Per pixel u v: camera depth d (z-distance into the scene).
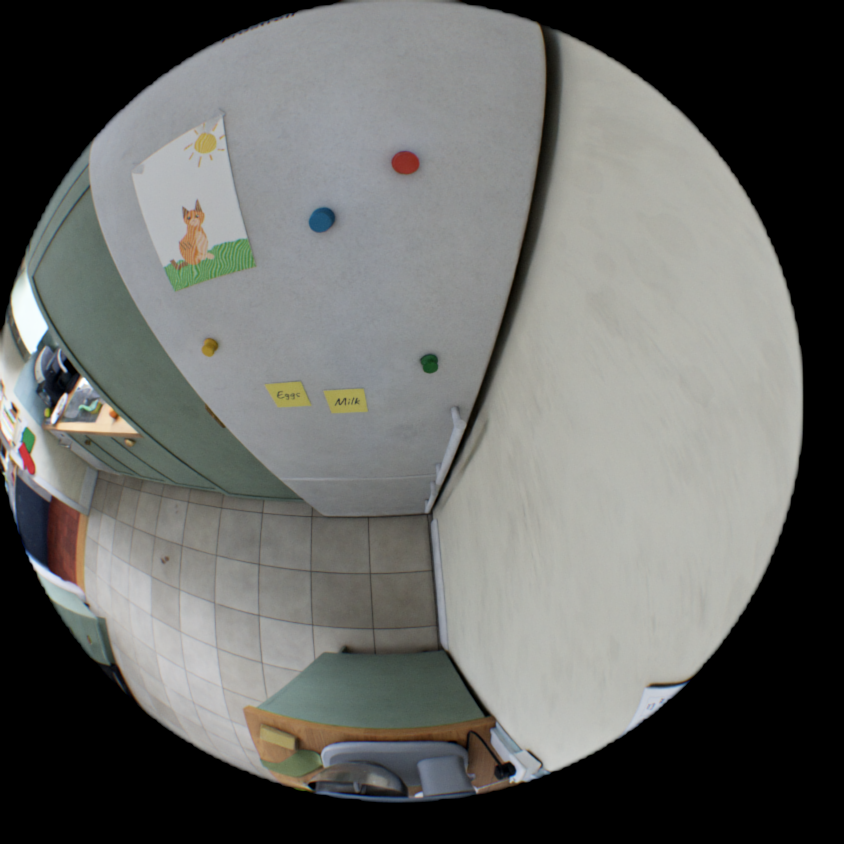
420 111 0.141
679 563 0.080
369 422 0.578
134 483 1.384
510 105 0.123
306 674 0.540
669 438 0.116
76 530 0.901
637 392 0.151
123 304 0.295
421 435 0.639
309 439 0.629
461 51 0.071
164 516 1.277
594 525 0.194
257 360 0.403
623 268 0.143
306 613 1.053
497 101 0.122
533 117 0.130
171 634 0.745
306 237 0.252
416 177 0.205
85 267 0.187
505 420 0.442
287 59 0.065
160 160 0.110
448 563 0.952
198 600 0.975
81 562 0.723
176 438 0.730
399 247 0.275
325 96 0.118
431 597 1.134
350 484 0.911
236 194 0.188
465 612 0.642
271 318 0.340
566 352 0.252
